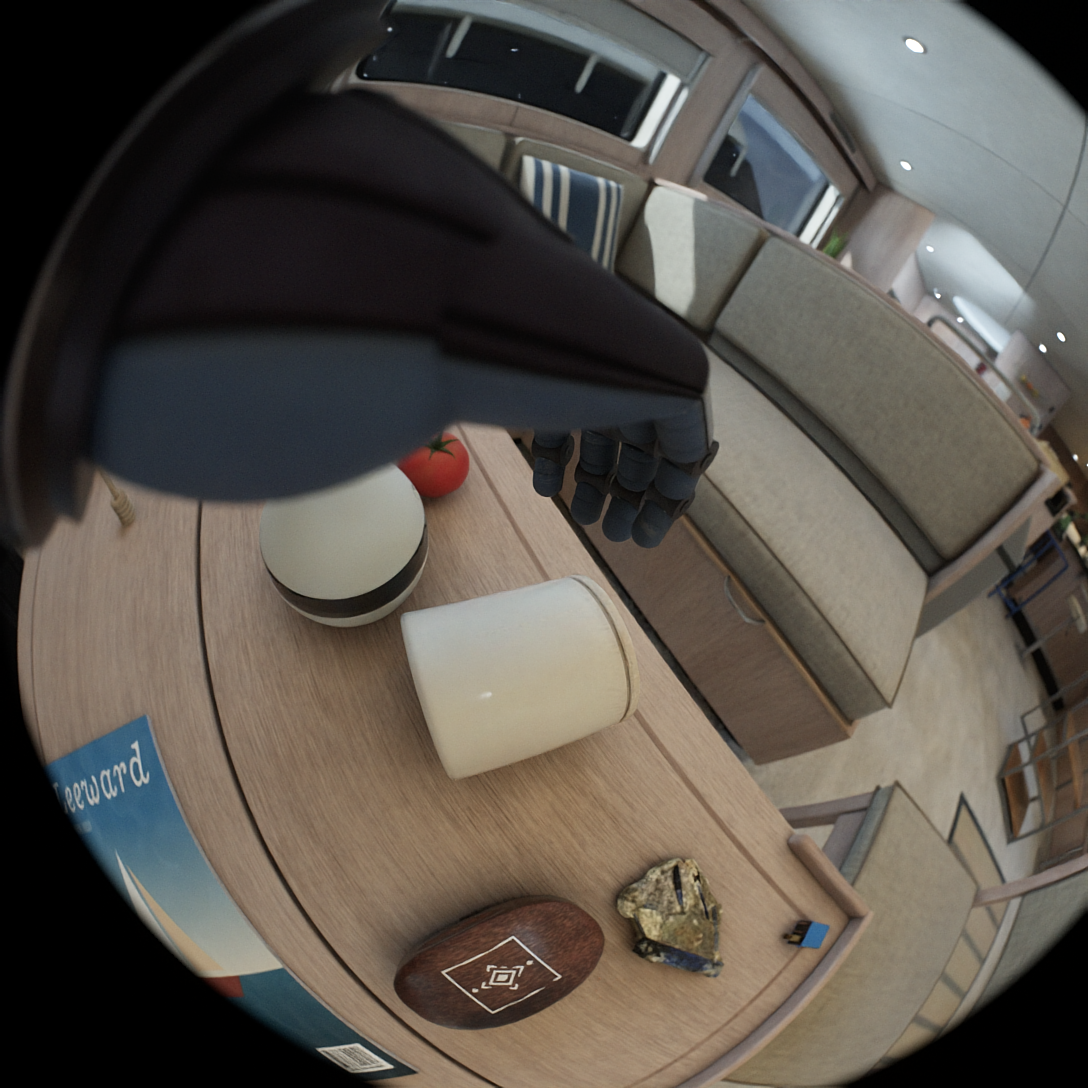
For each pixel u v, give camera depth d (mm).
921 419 720
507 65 1444
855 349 802
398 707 186
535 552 298
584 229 998
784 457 785
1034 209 476
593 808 187
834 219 1923
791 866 183
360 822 131
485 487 321
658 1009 86
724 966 116
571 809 183
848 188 1611
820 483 778
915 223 1529
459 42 1070
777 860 185
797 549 582
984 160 505
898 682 475
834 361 853
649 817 192
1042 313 1143
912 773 837
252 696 142
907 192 1405
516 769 189
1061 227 389
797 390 957
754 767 741
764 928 142
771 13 400
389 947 81
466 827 154
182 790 74
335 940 68
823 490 759
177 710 103
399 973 59
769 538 574
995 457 589
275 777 121
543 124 828
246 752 119
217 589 165
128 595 113
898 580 664
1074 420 1780
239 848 76
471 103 649
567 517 1044
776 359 976
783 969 112
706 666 737
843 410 870
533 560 293
